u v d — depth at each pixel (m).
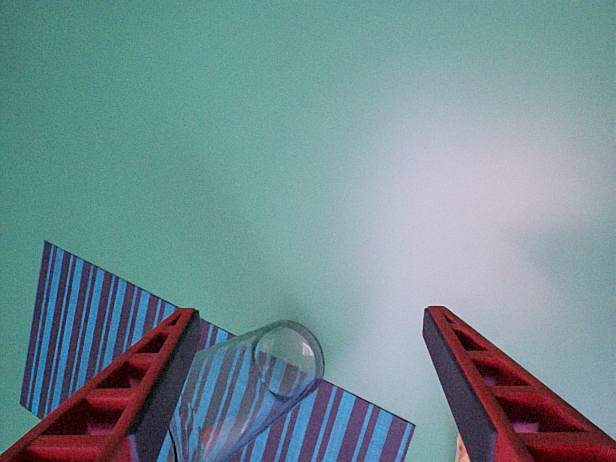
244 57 0.409
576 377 0.315
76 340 0.522
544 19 0.309
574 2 0.301
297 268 0.400
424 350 0.357
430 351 0.117
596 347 0.308
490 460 0.079
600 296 0.306
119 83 0.473
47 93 0.519
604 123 0.299
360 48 0.364
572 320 0.313
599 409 0.310
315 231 0.390
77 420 0.086
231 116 0.418
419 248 0.354
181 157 0.445
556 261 0.315
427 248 0.352
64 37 0.502
